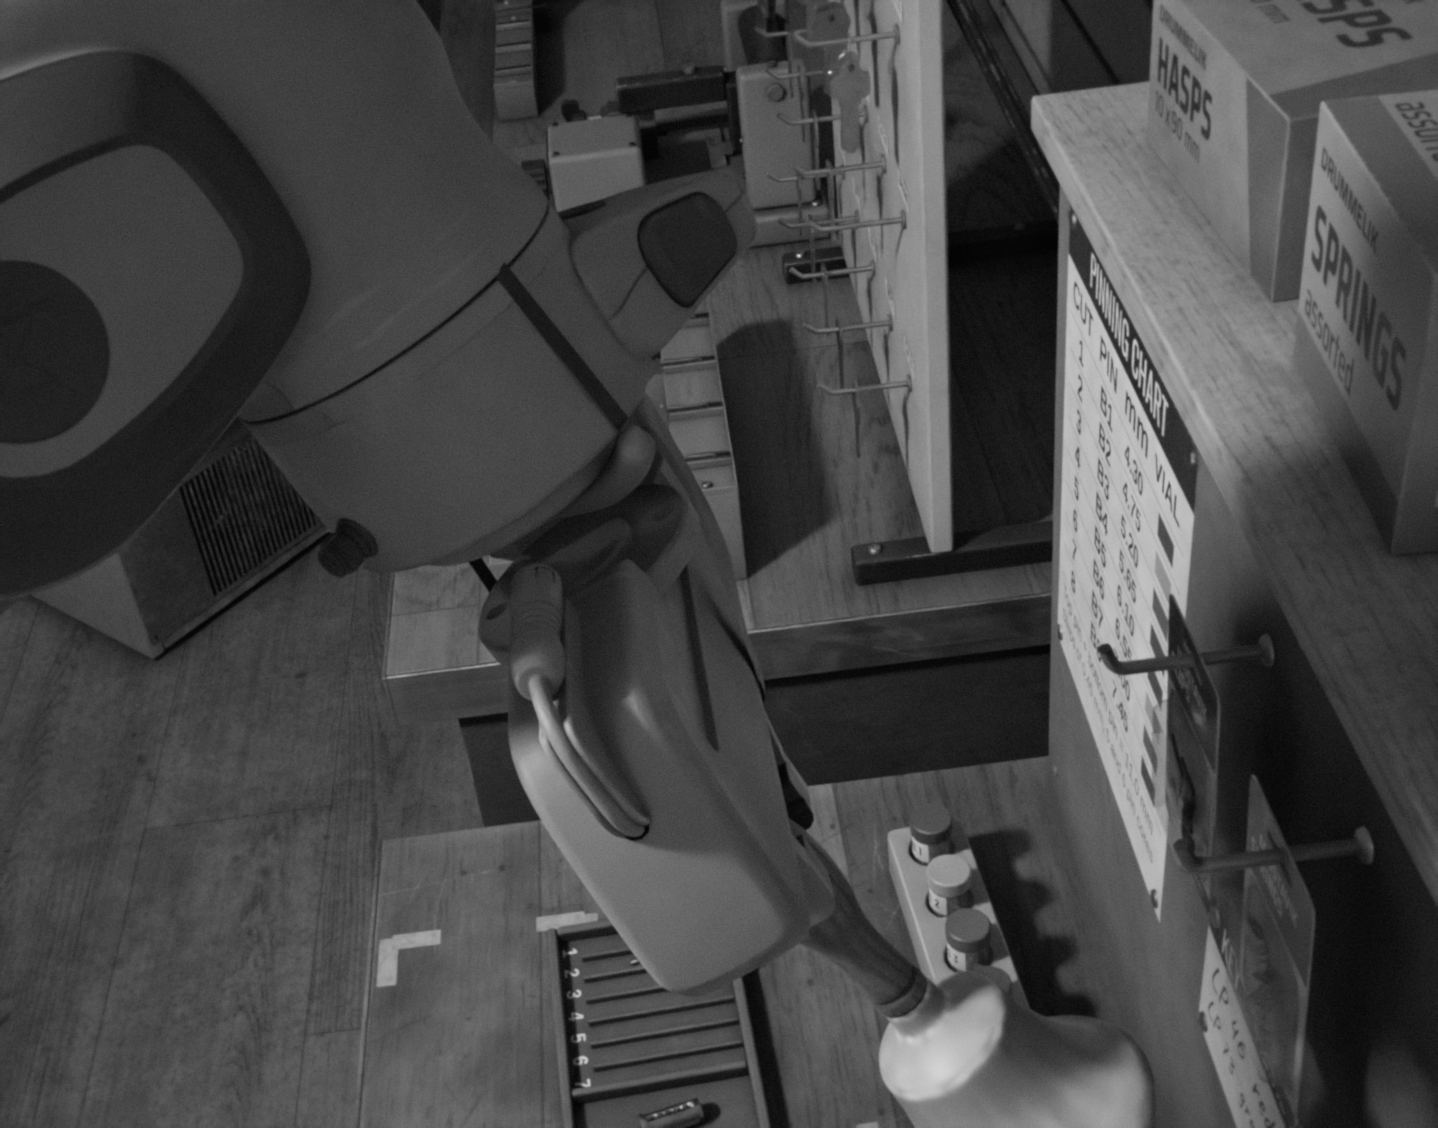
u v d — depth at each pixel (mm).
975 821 1120
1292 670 636
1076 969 1025
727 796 401
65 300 341
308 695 2619
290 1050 2126
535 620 400
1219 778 747
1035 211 1634
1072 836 1085
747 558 1281
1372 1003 597
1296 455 638
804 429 1399
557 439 416
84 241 342
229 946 2261
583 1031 1019
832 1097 975
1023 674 1275
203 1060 2127
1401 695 541
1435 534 585
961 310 1513
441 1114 991
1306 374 669
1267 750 677
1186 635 662
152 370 351
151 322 350
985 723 1299
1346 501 615
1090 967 1025
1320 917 640
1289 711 645
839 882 518
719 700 448
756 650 1228
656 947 404
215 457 464
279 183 378
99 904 2338
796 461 1367
